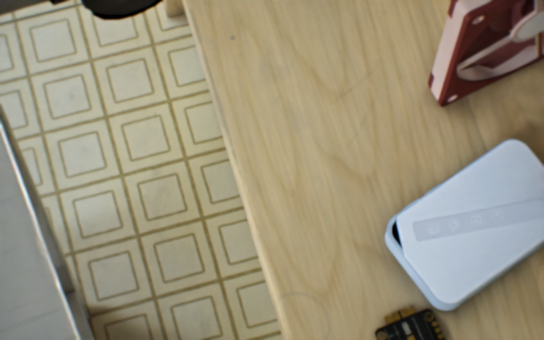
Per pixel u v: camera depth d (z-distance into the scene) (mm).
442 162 846
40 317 805
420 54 871
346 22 878
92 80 1671
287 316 809
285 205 833
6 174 836
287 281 816
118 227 1604
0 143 844
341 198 836
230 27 875
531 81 866
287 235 827
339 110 856
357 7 882
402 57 870
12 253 819
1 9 447
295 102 858
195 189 1623
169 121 1654
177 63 1681
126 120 1653
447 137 852
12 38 1689
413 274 811
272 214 831
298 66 867
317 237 826
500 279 820
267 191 836
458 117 856
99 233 1601
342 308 811
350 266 820
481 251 809
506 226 815
